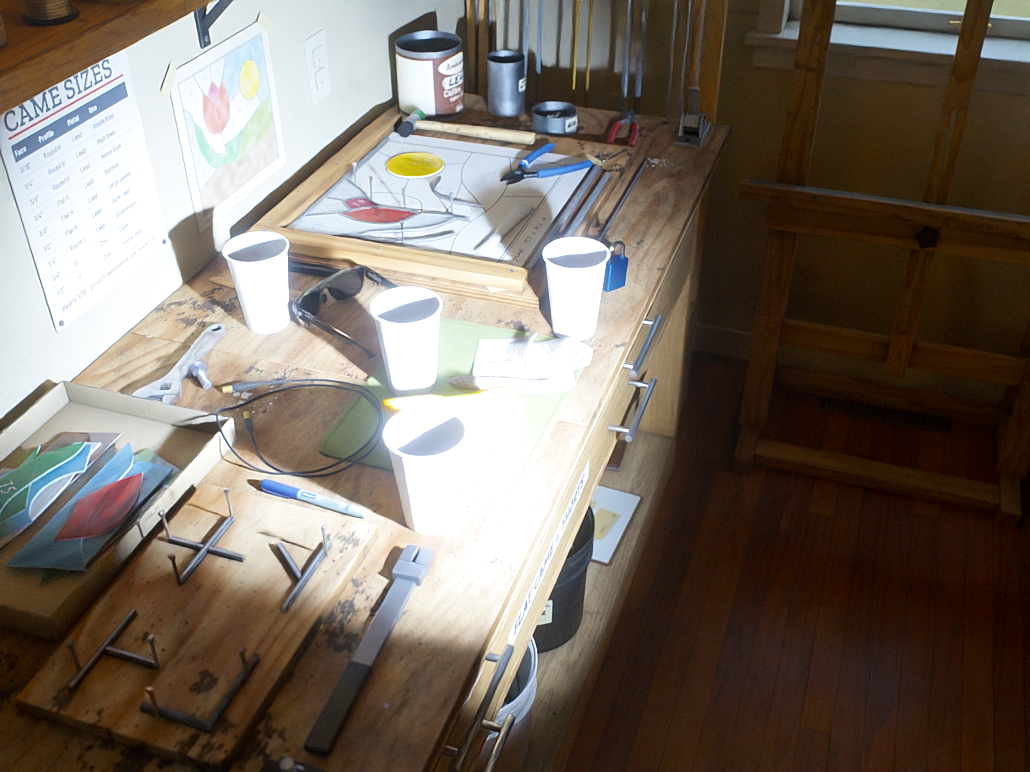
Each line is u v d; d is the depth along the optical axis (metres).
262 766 0.931
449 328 1.531
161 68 1.507
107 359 1.486
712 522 2.485
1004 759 1.973
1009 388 2.690
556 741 1.869
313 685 1.037
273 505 1.215
